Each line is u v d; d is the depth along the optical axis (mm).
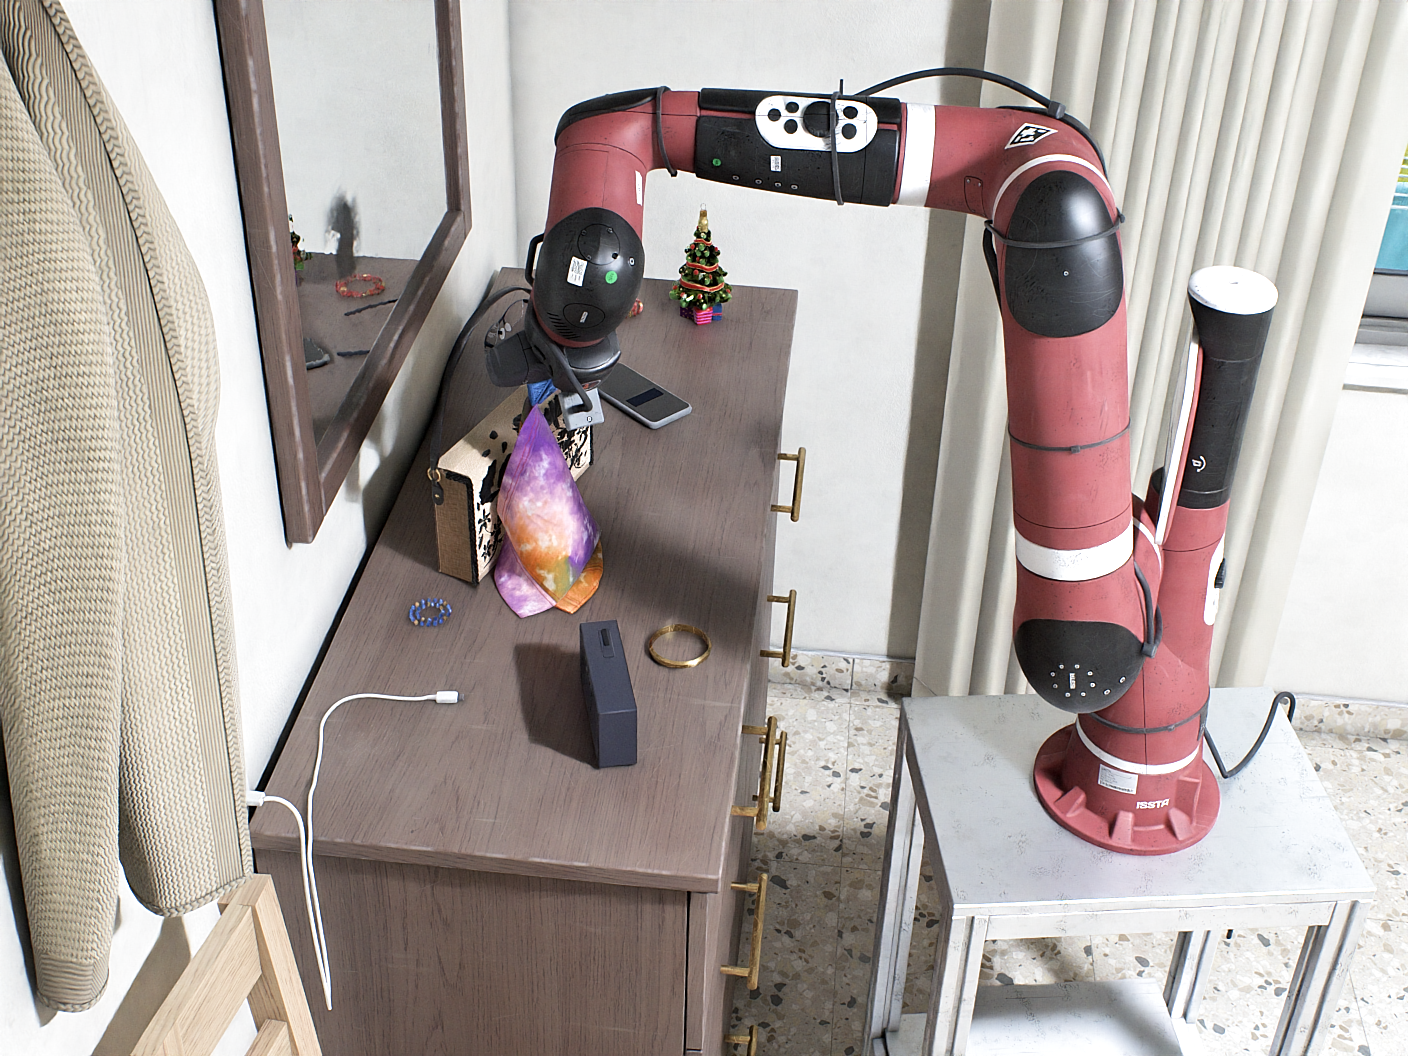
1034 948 2634
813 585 3014
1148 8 2274
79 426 980
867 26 2462
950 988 1835
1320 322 2493
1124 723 1796
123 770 1140
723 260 2687
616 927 1614
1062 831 1859
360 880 1613
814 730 3025
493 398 2218
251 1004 1450
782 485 2906
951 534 2791
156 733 1145
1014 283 1396
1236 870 1821
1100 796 1852
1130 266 2470
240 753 1315
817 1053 2459
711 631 1840
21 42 918
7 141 908
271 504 1619
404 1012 1712
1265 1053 2488
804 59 2497
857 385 2786
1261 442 2608
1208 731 2002
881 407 2804
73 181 957
